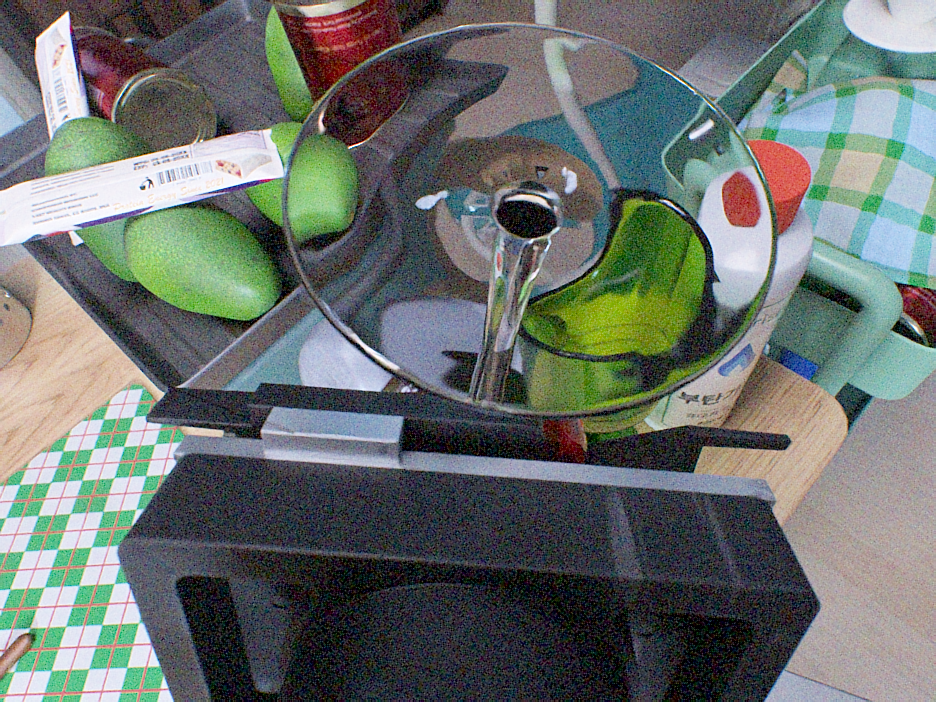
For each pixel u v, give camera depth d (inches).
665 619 4.25
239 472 3.71
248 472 3.72
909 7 19.02
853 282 14.81
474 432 4.04
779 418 16.25
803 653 37.43
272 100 19.06
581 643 3.28
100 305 14.98
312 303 13.56
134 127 16.10
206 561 3.31
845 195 17.23
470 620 3.12
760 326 11.72
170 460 17.98
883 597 38.47
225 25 21.55
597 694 3.10
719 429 4.40
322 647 3.27
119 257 14.24
